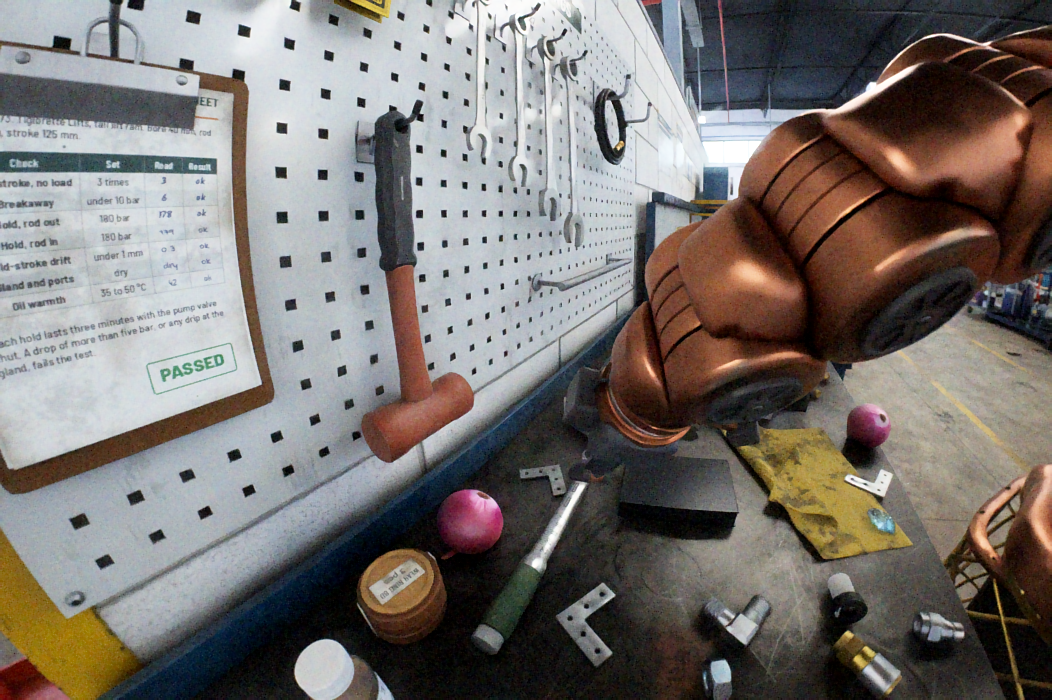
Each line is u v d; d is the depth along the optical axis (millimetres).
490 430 466
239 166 167
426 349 378
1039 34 59
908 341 93
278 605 168
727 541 308
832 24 3862
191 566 138
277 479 208
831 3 3404
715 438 510
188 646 100
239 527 184
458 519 282
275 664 135
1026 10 2160
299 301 240
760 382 109
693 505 342
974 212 65
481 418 506
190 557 142
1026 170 55
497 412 545
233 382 165
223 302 162
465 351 441
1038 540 171
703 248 125
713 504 340
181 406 132
